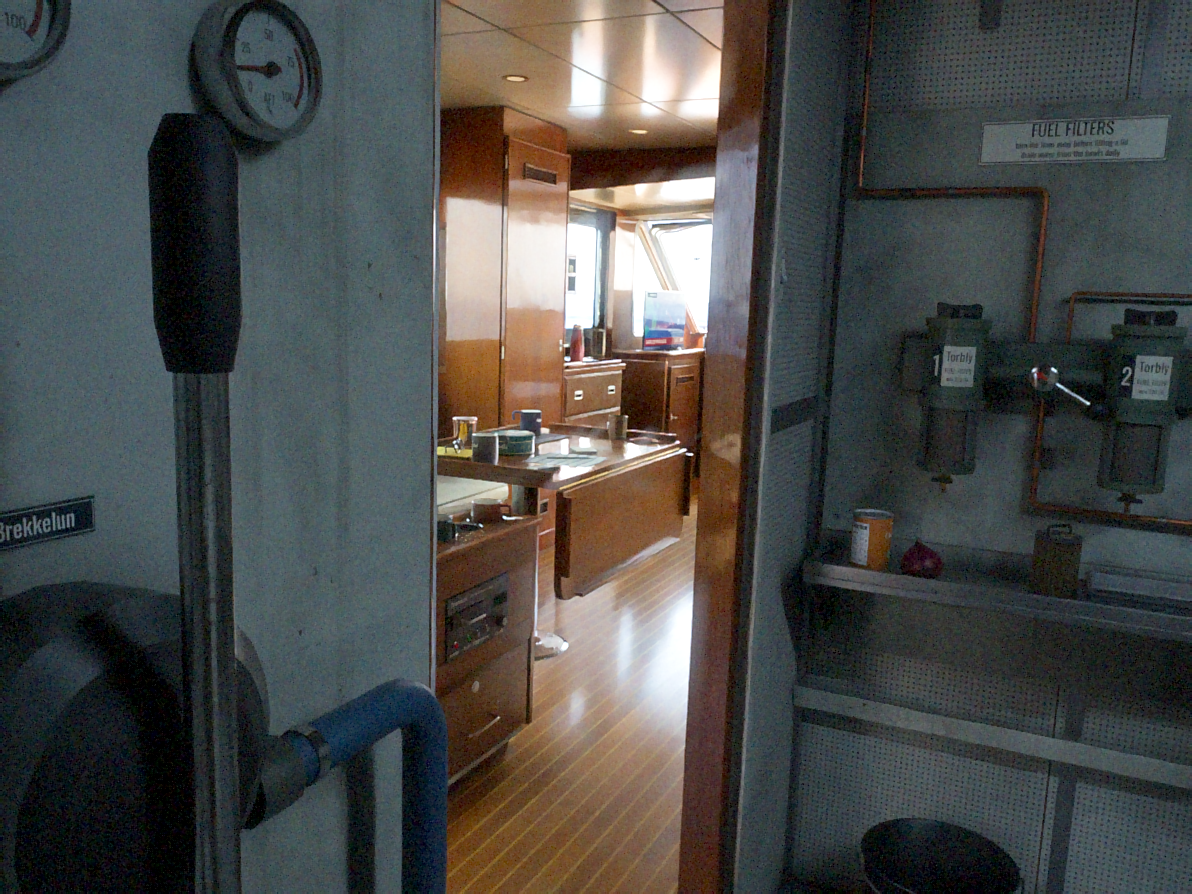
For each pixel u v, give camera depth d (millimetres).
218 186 377
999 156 1762
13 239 437
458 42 3119
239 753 471
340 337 639
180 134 370
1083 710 1838
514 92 3854
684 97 3834
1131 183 1679
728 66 1463
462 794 2453
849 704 1991
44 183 447
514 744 2737
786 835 2123
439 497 3854
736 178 1479
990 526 1850
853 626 1991
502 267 4242
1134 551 1749
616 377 5387
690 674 1619
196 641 405
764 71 1442
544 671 3279
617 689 3149
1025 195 1753
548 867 2152
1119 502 1749
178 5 502
